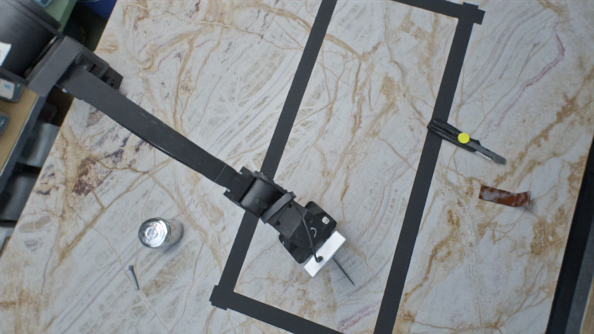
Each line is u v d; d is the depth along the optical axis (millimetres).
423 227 794
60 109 1729
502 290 767
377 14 875
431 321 764
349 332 769
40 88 393
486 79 838
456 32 859
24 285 817
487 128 821
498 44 849
